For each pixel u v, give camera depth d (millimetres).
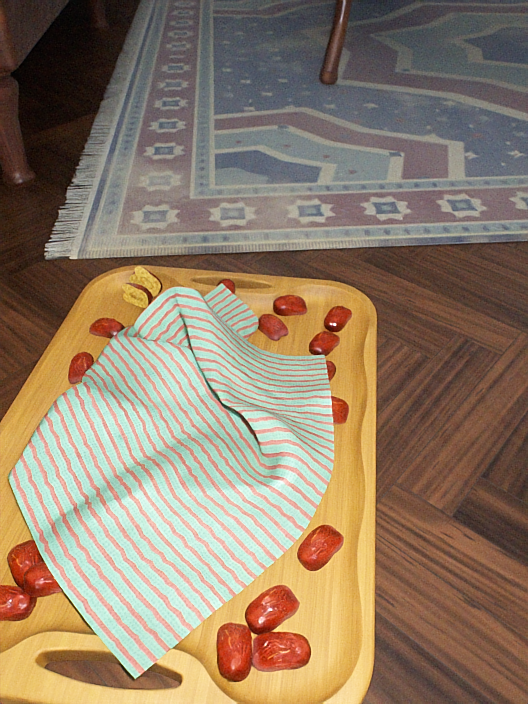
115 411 486
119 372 539
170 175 874
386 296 662
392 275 692
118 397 500
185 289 536
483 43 1376
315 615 392
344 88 1151
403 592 409
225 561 416
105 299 649
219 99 1108
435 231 754
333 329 604
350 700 343
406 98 1109
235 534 425
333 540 419
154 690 346
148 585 394
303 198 820
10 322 630
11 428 501
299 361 560
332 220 775
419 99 1105
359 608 384
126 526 421
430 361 583
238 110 1067
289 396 505
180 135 984
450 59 1286
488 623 393
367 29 1469
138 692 345
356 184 851
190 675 352
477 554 430
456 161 906
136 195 828
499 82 1174
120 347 551
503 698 360
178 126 1012
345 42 1385
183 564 407
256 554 421
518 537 440
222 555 419
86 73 1242
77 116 1063
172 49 1348
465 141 962
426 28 1474
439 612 399
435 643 384
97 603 383
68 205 808
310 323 618
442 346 599
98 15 1459
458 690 363
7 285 680
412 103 1090
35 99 1128
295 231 755
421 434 514
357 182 855
